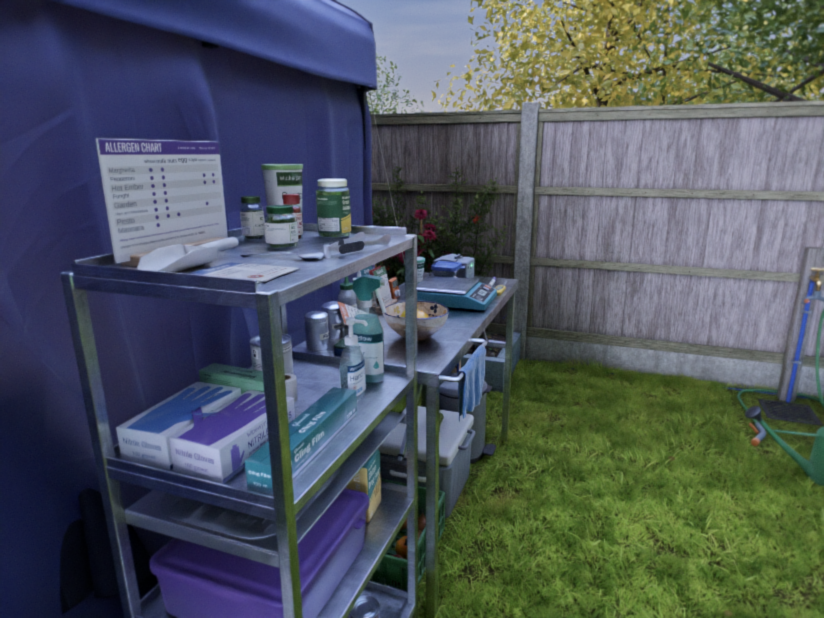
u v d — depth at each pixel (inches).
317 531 47.43
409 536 61.65
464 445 90.54
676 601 69.26
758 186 123.10
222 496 36.75
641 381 136.45
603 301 141.34
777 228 123.87
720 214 127.04
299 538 38.94
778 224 123.60
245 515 41.32
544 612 68.76
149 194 39.74
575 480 96.44
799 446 104.73
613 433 111.35
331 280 37.86
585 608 69.08
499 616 67.14
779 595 71.32
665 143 127.26
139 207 39.02
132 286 34.58
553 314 146.77
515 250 143.41
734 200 125.44
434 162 147.36
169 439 38.88
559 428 112.47
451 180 146.97
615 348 142.39
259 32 61.59
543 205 140.34
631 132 129.08
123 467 39.57
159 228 40.90
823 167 118.09
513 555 77.02
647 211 132.22
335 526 48.09
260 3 60.30
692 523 84.47
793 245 123.67
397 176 146.18
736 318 131.67
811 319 121.00
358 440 44.64
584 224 138.18
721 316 132.64
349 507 50.64
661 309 137.09
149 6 47.75
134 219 38.71
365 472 54.41
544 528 84.14
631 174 131.36
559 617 67.34
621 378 137.78
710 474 98.15
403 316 68.93
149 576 53.91
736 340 132.88
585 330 144.87
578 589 72.15
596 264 138.45
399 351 63.81
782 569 75.77
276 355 32.17
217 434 39.21
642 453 103.73
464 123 141.94
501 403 124.87
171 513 41.58
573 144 134.22
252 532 39.47
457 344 66.10
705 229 129.11
